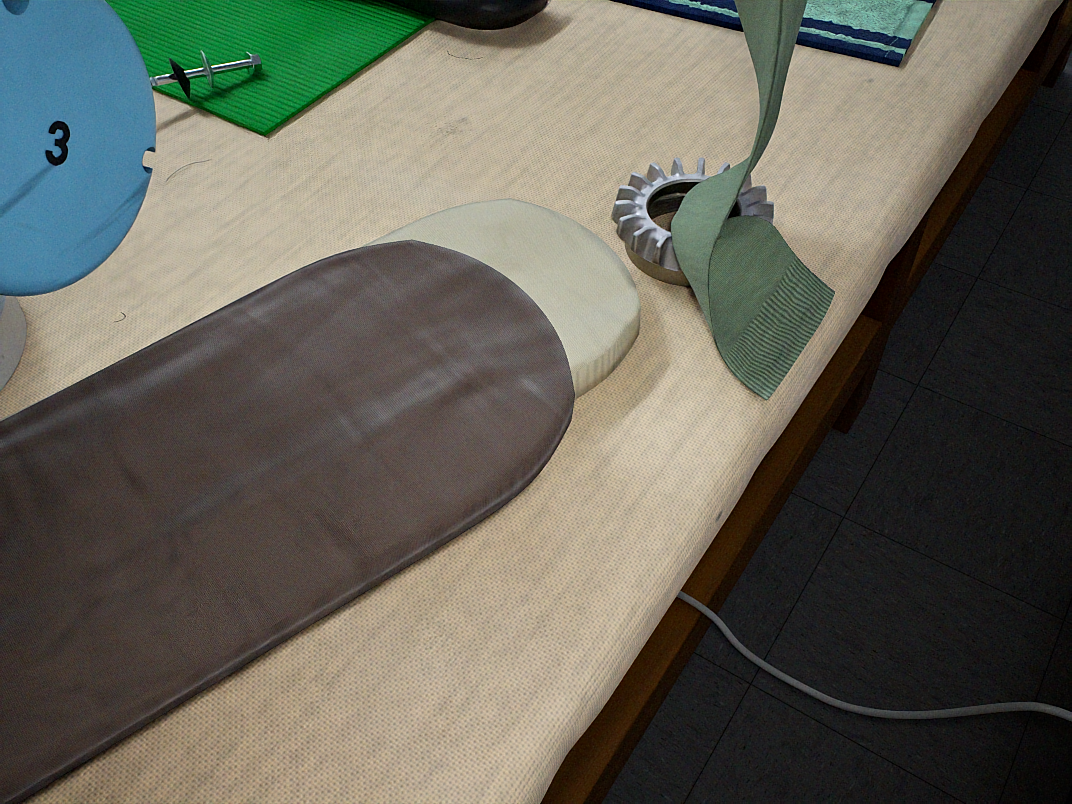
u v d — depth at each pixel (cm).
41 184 26.9
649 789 117.4
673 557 36.2
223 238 48.4
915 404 156.2
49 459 31.8
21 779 26.2
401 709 32.1
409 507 31.1
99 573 29.2
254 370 34.2
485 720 31.9
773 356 41.9
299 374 34.0
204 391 33.6
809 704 123.9
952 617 131.4
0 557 29.4
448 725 31.8
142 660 27.9
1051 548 138.0
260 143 53.7
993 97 57.4
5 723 26.7
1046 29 169.4
